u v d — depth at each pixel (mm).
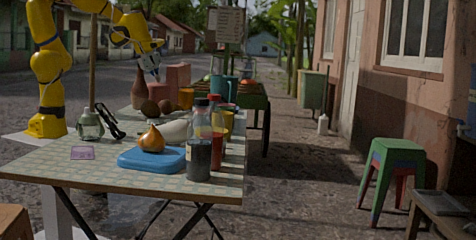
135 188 818
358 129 4079
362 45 4126
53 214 1683
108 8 1636
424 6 2718
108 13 1652
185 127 1181
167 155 994
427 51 2684
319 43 6823
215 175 942
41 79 1541
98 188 822
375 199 2295
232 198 813
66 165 918
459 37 2079
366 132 3791
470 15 1955
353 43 4753
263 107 3174
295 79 8994
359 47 4472
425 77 2516
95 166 932
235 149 1202
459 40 2078
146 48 1571
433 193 1625
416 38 2889
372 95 3680
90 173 879
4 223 1143
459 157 1605
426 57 2672
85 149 1065
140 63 1618
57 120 1617
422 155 2246
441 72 2296
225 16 3060
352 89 4722
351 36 4867
